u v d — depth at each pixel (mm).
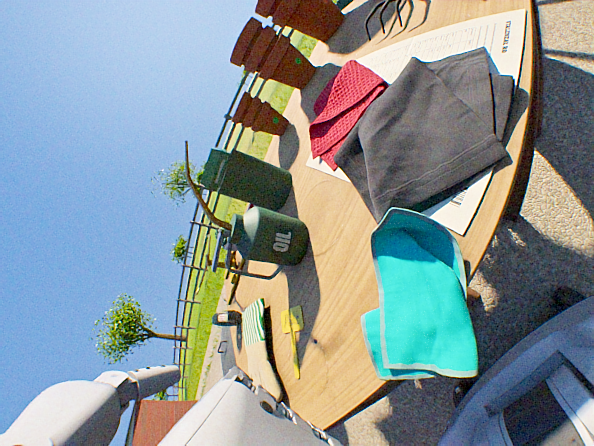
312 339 207
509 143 79
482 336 420
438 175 119
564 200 269
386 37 214
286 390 214
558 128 275
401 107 149
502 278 425
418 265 115
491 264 473
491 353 369
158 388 54
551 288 268
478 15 84
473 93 95
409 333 108
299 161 376
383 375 117
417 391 527
